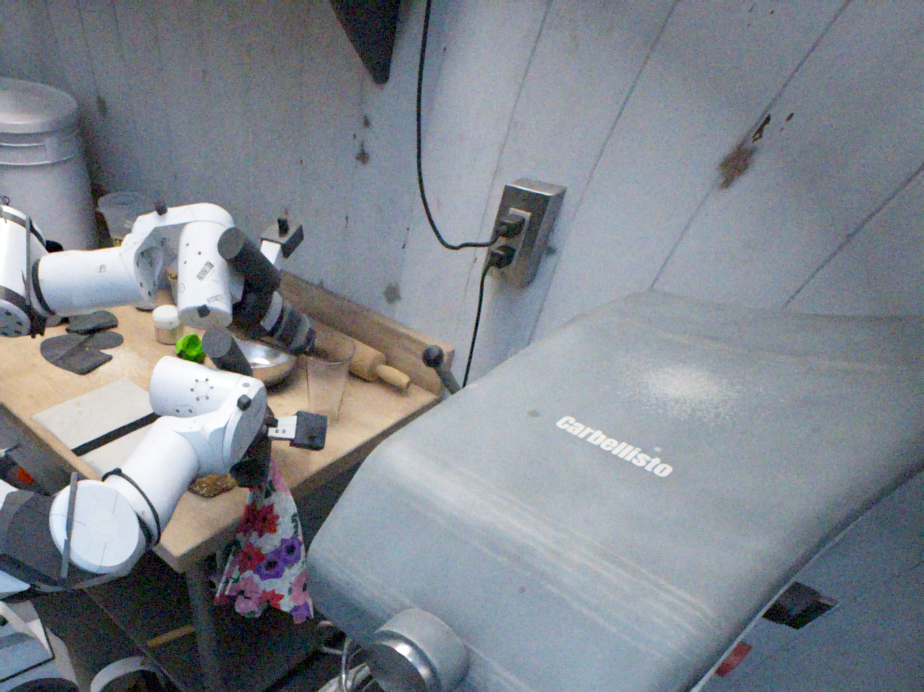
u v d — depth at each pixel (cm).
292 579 107.8
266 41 109.4
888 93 70.1
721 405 59.2
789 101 72.6
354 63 99.4
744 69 73.5
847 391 58.8
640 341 66.9
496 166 90.7
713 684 108.9
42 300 75.4
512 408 60.0
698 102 75.7
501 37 85.0
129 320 137.6
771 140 73.7
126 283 71.6
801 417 57.2
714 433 56.6
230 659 157.6
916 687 90.7
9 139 136.7
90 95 152.1
